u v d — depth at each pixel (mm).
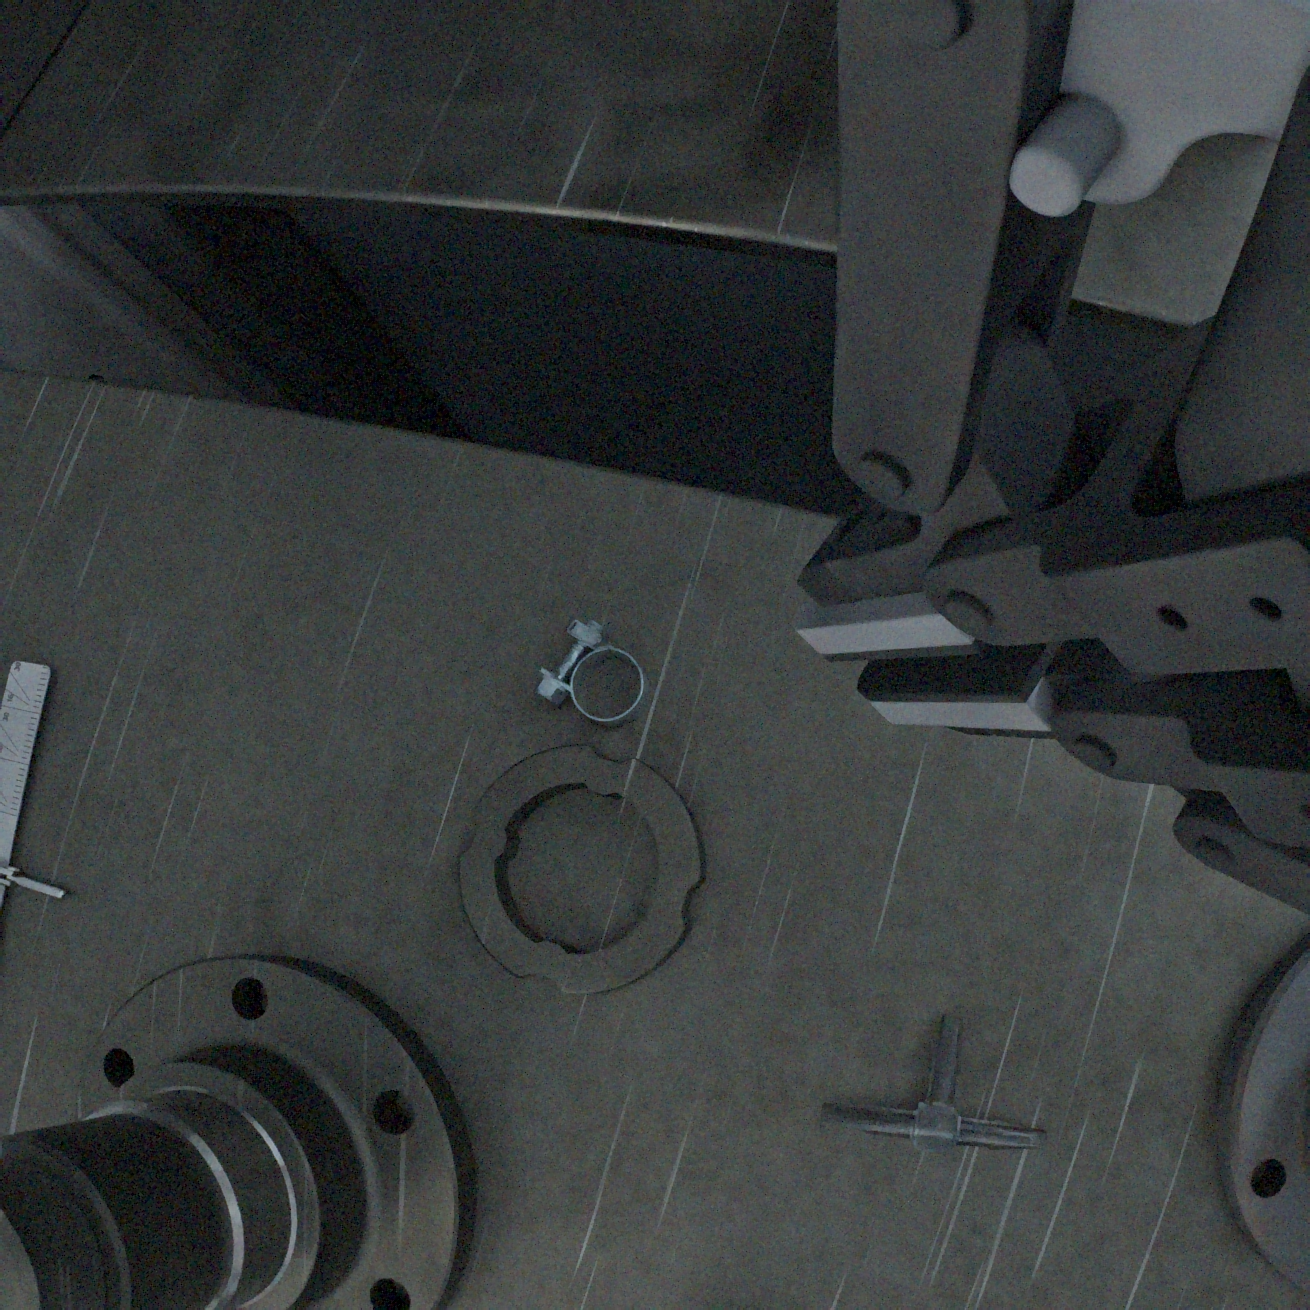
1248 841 101
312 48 329
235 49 339
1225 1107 229
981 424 89
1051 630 96
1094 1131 242
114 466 351
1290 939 242
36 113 360
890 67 55
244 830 308
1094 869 257
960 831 267
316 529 326
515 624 305
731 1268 252
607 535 305
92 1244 177
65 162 345
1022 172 56
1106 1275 232
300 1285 233
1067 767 265
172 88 341
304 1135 246
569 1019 276
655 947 264
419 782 300
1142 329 254
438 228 462
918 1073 255
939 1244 243
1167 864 254
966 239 63
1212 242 247
